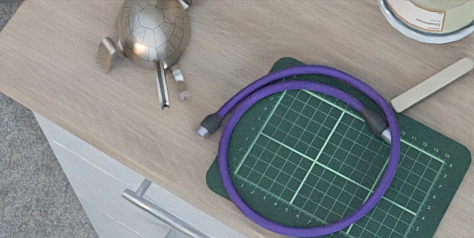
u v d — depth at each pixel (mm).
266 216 814
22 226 1603
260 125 842
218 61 868
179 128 846
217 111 841
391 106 848
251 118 845
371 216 811
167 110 852
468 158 827
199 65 867
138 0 870
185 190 826
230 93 856
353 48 869
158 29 856
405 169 825
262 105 849
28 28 885
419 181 821
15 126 1667
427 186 819
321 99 849
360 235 806
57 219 1606
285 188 822
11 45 879
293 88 849
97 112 854
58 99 859
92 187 1172
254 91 851
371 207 807
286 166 829
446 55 864
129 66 868
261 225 806
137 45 858
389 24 876
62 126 871
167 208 1054
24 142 1656
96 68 869
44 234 1597
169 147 840
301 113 845
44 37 881
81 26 884
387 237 804
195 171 832
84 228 1599
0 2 1754
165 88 800
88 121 851
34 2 894
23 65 872
